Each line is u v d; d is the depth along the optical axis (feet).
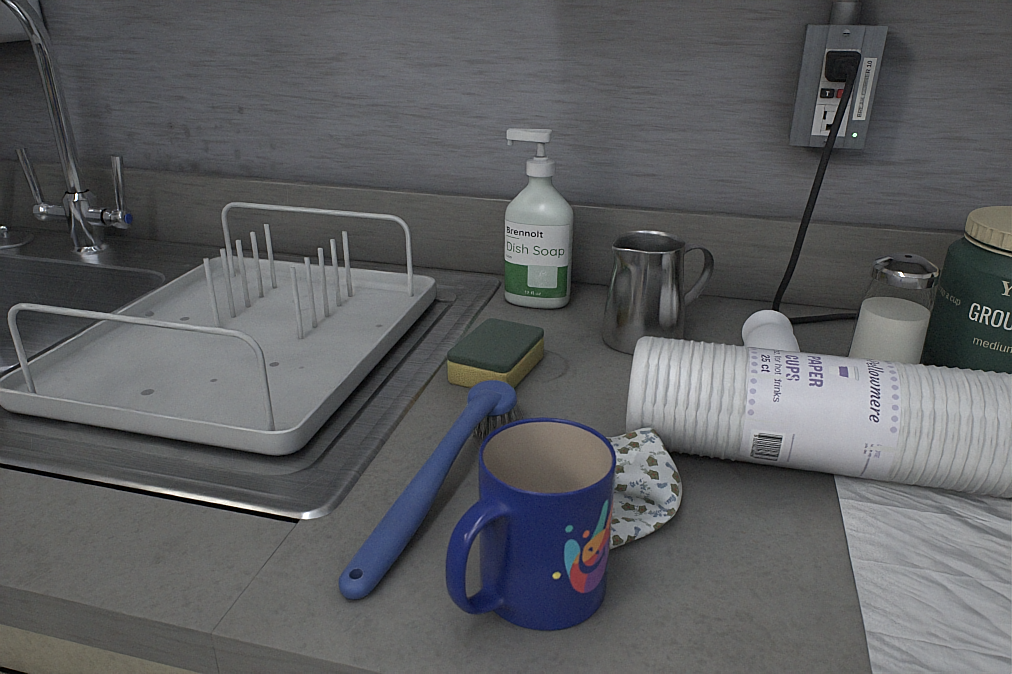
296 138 3.348
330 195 3.346
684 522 1.829
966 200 2.769
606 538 1.511
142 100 3.467
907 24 2.595
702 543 1.762
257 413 2.246
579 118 3.002
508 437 1.605
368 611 1.572
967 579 1.657
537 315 2.915
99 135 3.602
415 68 3.088
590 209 3.073
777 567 1.692
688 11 2.750
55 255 3.473
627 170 3.037
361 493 1.924
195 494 1.902
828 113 2.621
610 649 1.487
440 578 1.658
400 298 3.017
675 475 1.833
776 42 2.718
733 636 1.517
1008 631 1.528
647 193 3.054
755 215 2.964
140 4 3.279
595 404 2.322
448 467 1.883
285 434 2.042
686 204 3.032
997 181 2.719
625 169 3.038
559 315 2.915
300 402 2.303
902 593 1.618
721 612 1.573
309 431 2.121
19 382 2.353
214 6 3.198
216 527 1.805
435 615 1.563
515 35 2.936
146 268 3.328
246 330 2.751
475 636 1.514
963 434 1.773
